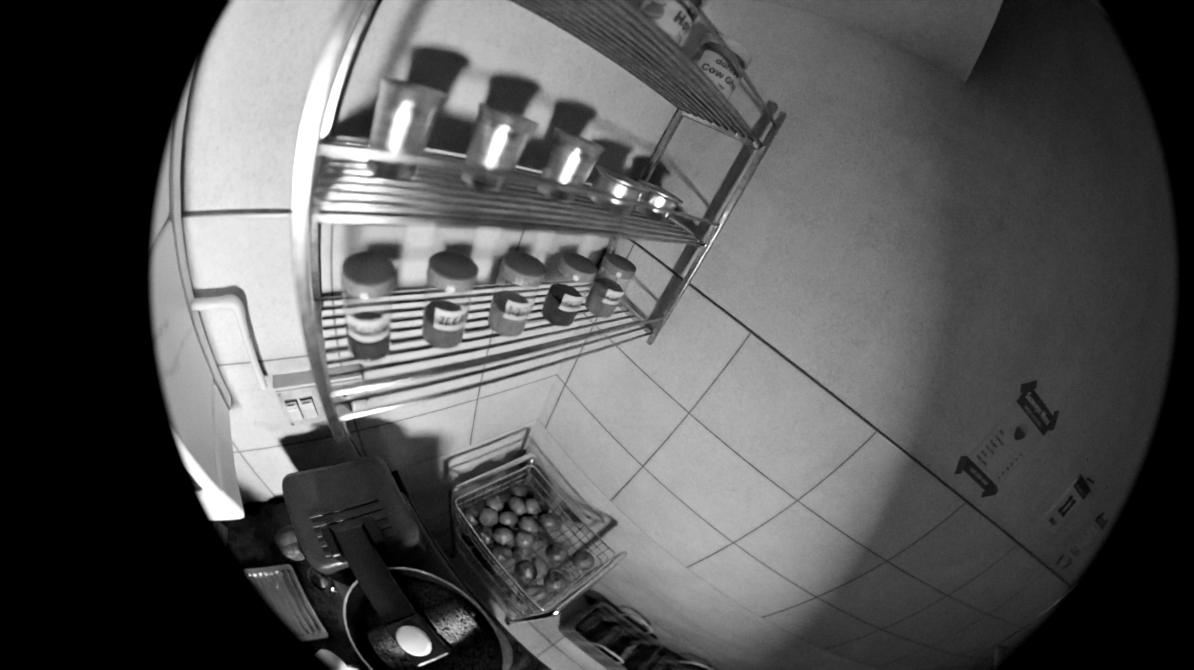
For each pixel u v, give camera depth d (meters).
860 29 0.410
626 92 0.476
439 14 0.203
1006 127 0.288
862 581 0.402
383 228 0.292
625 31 0.250
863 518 0.430
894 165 0.421
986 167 0.327
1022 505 0.228
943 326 0.388
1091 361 0.181
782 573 0.507
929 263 0.401
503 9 0.252
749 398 0.561
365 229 0.271
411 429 0.488
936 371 0.392
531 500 0.708
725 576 0.584
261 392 0.171
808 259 0.510
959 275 0.371
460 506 0.853
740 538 0.566
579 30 0.294
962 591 0.239
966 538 0.289
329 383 0.183
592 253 0.658
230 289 0.114
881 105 0.419
